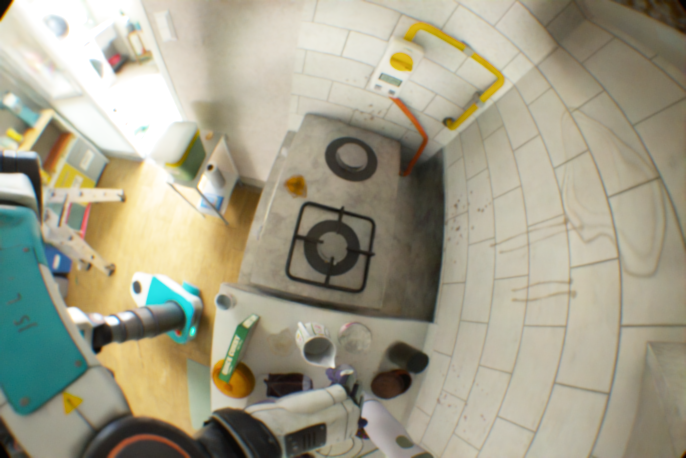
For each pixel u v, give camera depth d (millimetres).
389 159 709
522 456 105
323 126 678
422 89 501
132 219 1065
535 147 302
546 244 265
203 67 451
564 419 90
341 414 132
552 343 187
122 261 966
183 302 919
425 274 674
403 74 374
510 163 387
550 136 254
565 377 131
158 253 1101
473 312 420
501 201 412
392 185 686
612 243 121
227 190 1196
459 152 616
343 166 657
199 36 318
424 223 763
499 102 413
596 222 155
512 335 284
